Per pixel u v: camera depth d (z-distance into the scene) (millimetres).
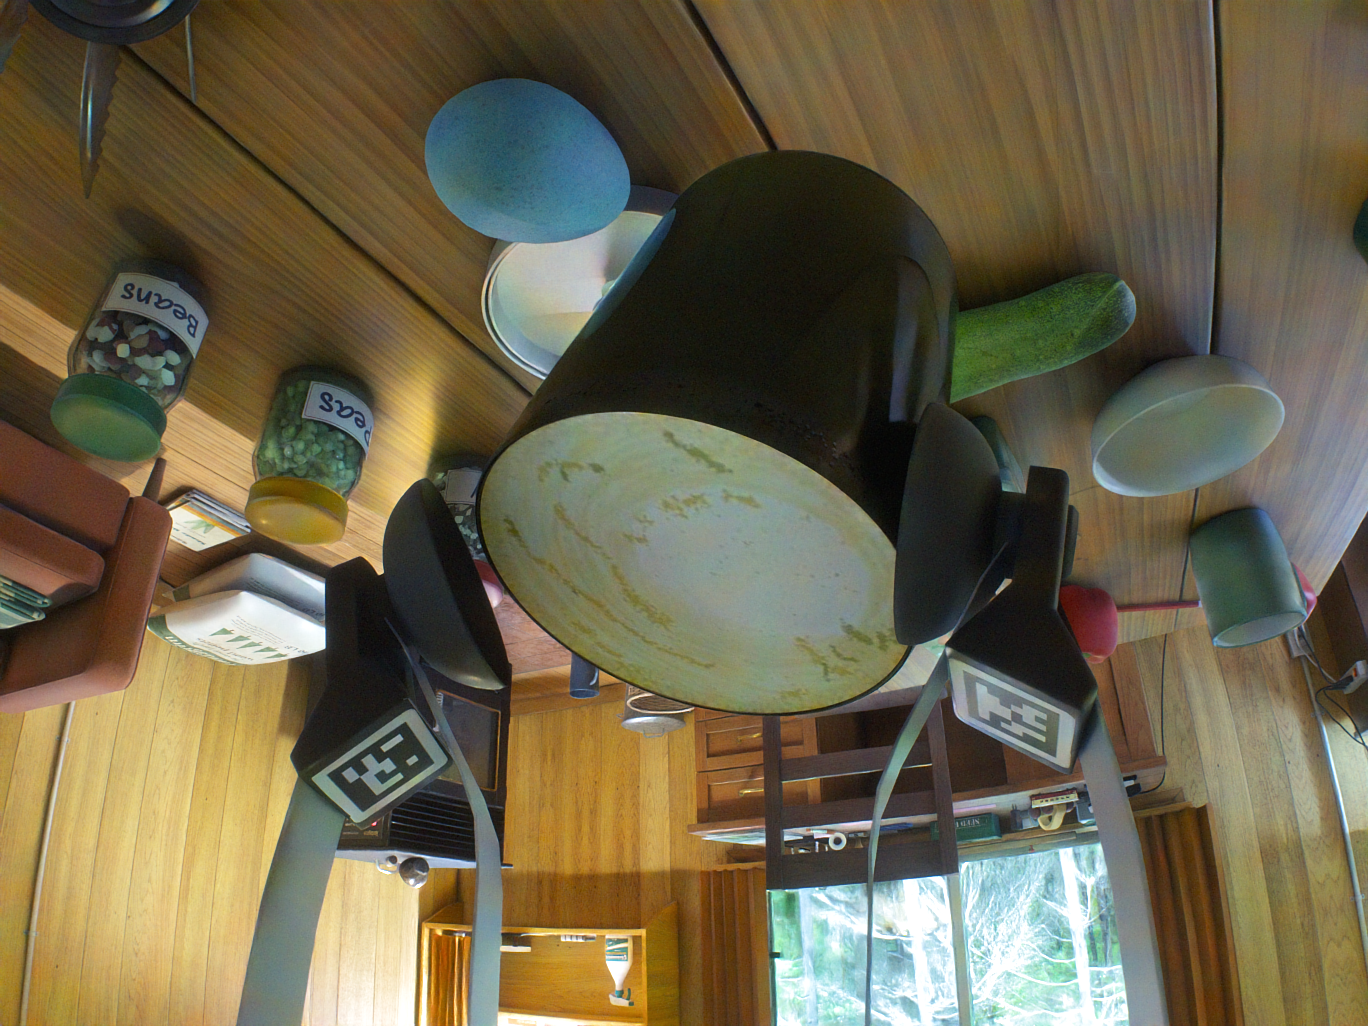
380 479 527
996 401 464
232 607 2101
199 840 2379
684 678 165
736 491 121
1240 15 238
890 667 140
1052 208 333
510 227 270
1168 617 817
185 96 266
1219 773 2231
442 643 126
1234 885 2064
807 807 1699
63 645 1553
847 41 265
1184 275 365
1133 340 412
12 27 212
